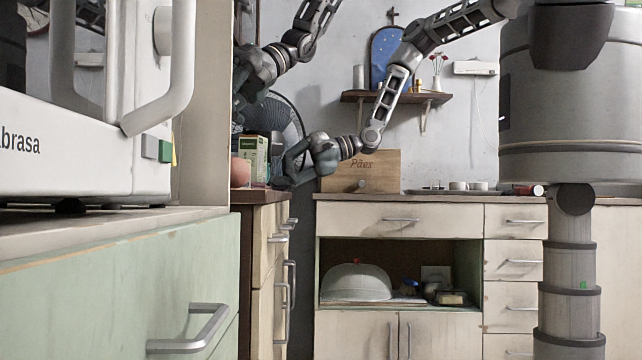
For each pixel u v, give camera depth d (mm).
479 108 2652
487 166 2646
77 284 259
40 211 508
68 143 299
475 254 2270
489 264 2187
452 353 2177
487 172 2645
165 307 419
